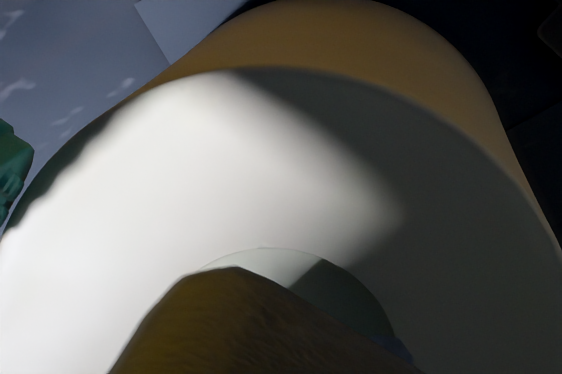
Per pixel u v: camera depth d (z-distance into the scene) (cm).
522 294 13.1
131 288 13.6
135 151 13.2
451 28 22.5
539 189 22.9
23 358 14.0
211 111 13.0
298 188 13.1
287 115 12.9
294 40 15.3
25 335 13.9
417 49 17.8
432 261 13.2
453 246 13.1
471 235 13.0
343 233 13.2
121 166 13.3
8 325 13.9
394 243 13.2
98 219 13.5
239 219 13.3
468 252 13.1
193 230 13.4
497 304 13.2
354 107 12.8
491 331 13.3
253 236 13.3
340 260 13.3
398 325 13.4
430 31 21.6
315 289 14.1
